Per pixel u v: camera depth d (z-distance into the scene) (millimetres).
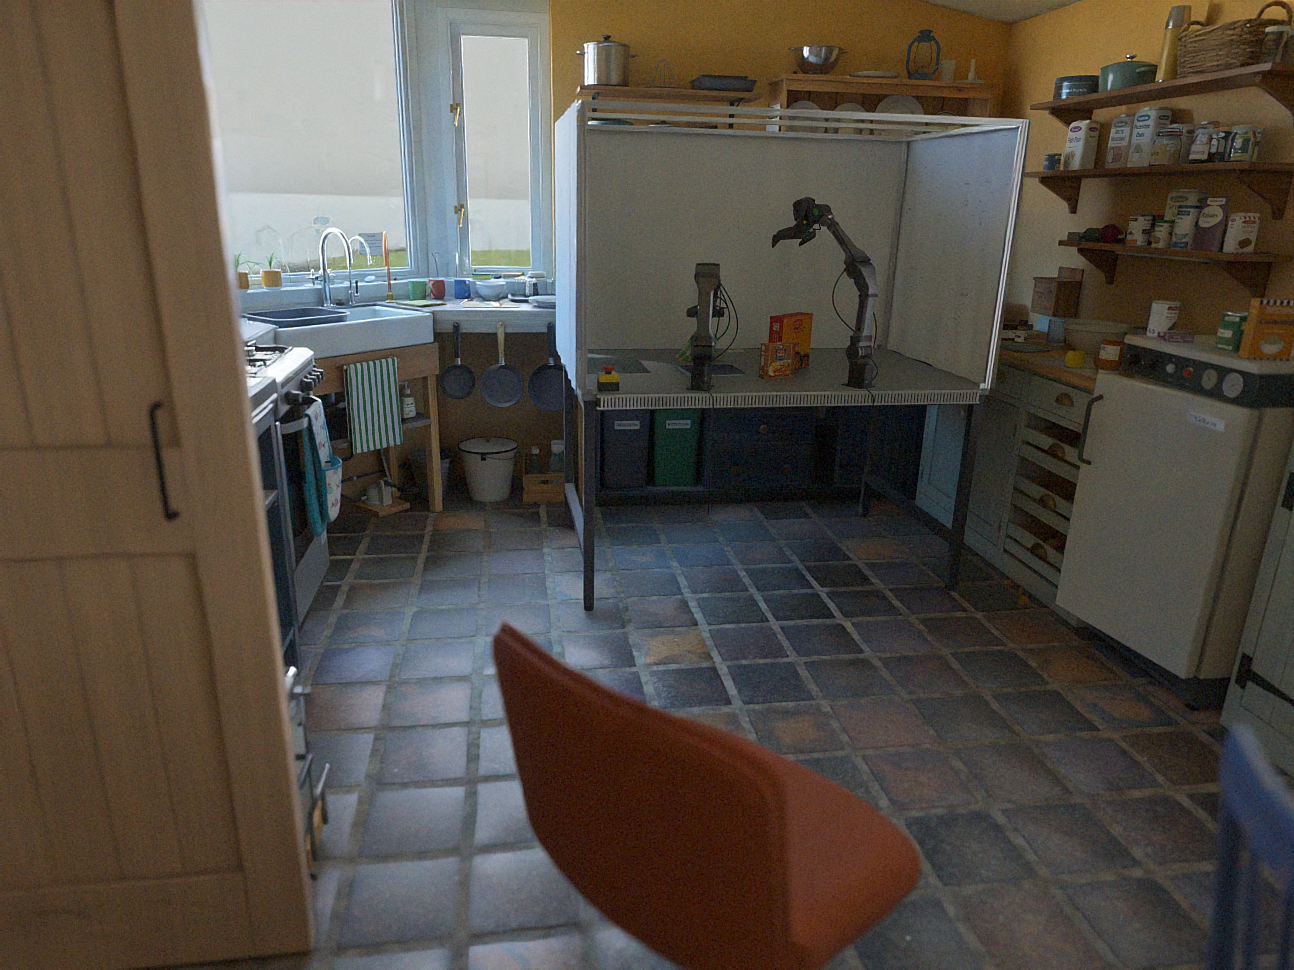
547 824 1296
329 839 2037
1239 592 2503
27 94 1218
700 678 2764
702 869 1063
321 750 2361
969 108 4455
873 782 2289
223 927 1677
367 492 4147
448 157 4300
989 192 3169
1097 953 1776
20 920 1605
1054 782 2304
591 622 3112
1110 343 3065
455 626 3059
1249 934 958
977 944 1793
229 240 1329
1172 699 2711
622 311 3783
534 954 1741
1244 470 2380
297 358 2795
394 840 2039
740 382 3182
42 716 1502
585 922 1824
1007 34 4407
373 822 2095
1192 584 2516
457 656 2860
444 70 4179
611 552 3739
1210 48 2888
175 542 1433
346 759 2326
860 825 1379
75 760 1536
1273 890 1953
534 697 1155
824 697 2679
